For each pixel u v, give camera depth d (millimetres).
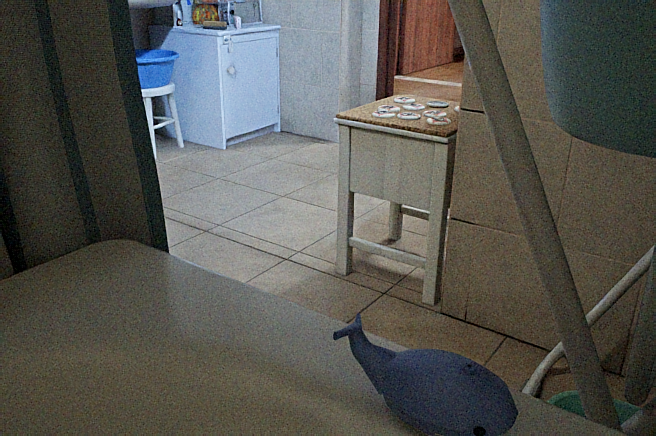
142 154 554
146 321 438
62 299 465
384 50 2817
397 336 1405
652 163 1117
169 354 411
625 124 460
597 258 1231
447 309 1485
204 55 2657
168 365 407
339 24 2689
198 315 446
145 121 537
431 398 313
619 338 1256
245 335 423
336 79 2789
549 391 1229
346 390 372
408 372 327
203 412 398
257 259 1759
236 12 2791
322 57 2797
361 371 387
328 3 2689
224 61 2647
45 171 512
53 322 436
